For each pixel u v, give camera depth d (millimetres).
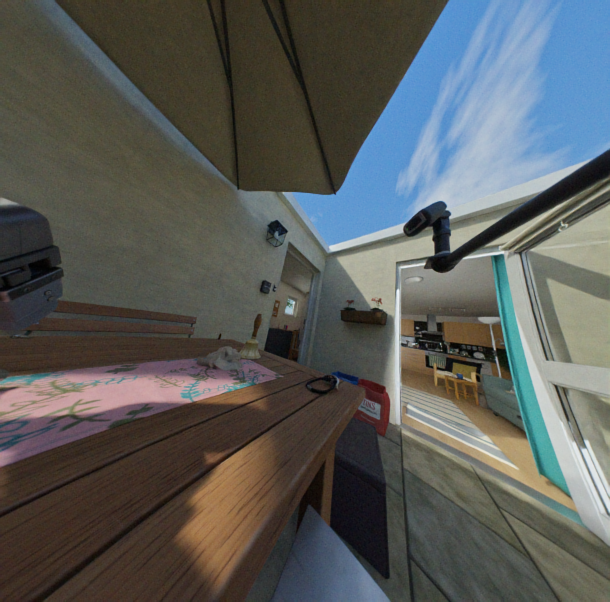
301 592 117
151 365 275
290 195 1680
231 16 659
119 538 80
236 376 277
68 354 291
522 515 875
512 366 1350
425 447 1198
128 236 744
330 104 740
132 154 769
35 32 638
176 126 861
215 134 910
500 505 890
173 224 878
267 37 667
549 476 1146
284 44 616
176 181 896
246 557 76
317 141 883
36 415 145
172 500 90
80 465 106
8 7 614
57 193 623
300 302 5031
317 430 163
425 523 708
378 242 2100
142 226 781
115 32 674
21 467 106
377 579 535
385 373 1589
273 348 2175
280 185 1056
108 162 714
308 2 592
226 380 253
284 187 1061
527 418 1246
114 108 742
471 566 627
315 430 162
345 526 602
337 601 117
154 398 178
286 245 1731
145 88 765
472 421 1877
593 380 833
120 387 195
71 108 664
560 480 1096
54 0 647
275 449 130
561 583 675
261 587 482
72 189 645
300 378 325
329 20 593
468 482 976
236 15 654
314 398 242
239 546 77
